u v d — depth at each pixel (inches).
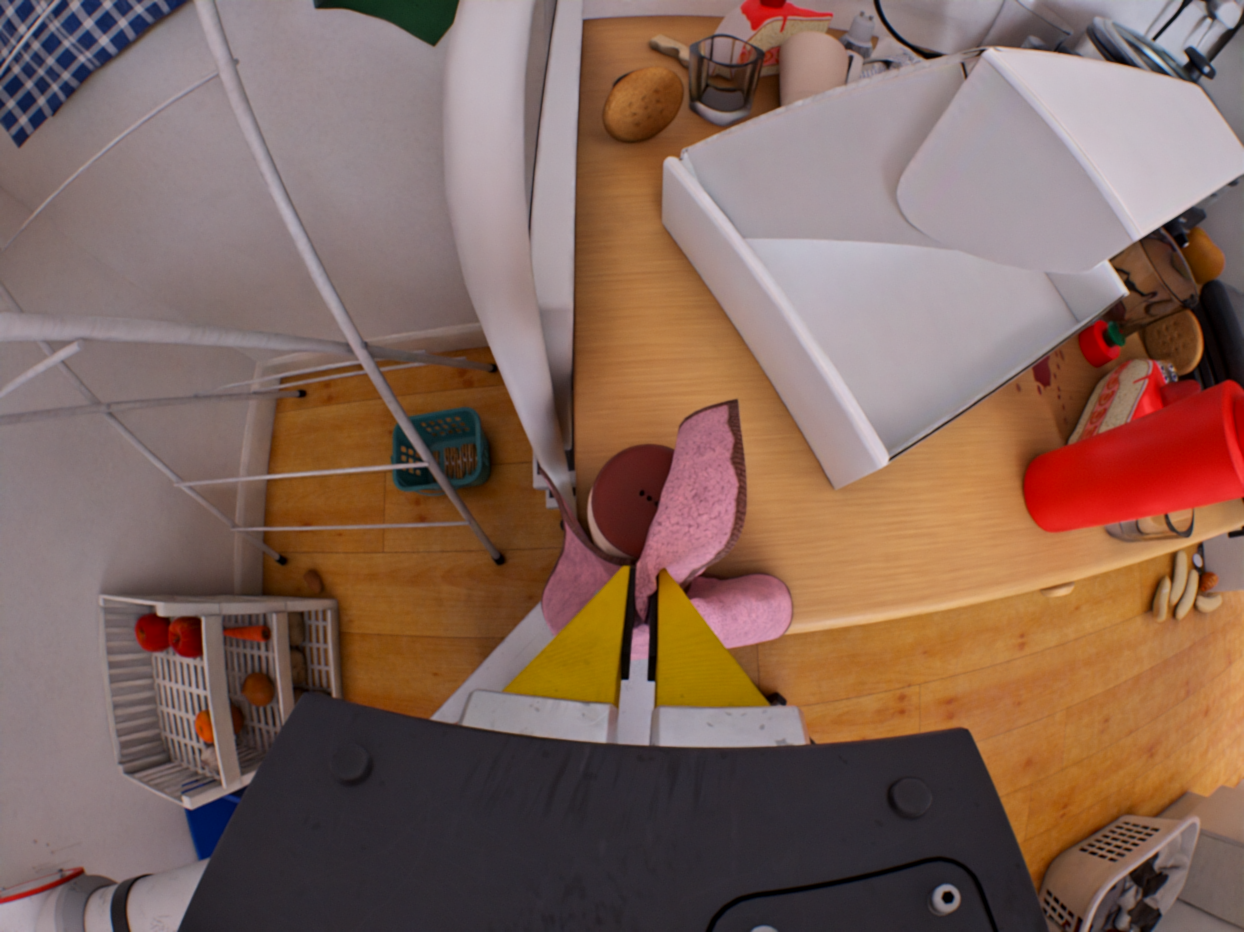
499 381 42.52
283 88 14.04
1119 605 37.13
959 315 11.24
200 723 20.79
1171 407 5.81
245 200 20.02
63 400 17.00
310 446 41.51
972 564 10.00
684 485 4.87
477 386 42.45
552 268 8.31
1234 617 35.38
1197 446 4.94
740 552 10.15
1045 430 10.68
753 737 2.99
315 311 33.54
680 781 2.20
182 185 16.77
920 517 10.25
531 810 2.00
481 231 5.07
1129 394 8.81
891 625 37.77
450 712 15.76
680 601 4.65
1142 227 2.37
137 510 24.28
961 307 11.29
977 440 10.62
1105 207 2.54
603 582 9.15
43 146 8.09
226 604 24.62
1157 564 37.84
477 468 35.63
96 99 8.41
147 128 12.01
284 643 29.81
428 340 40.75
